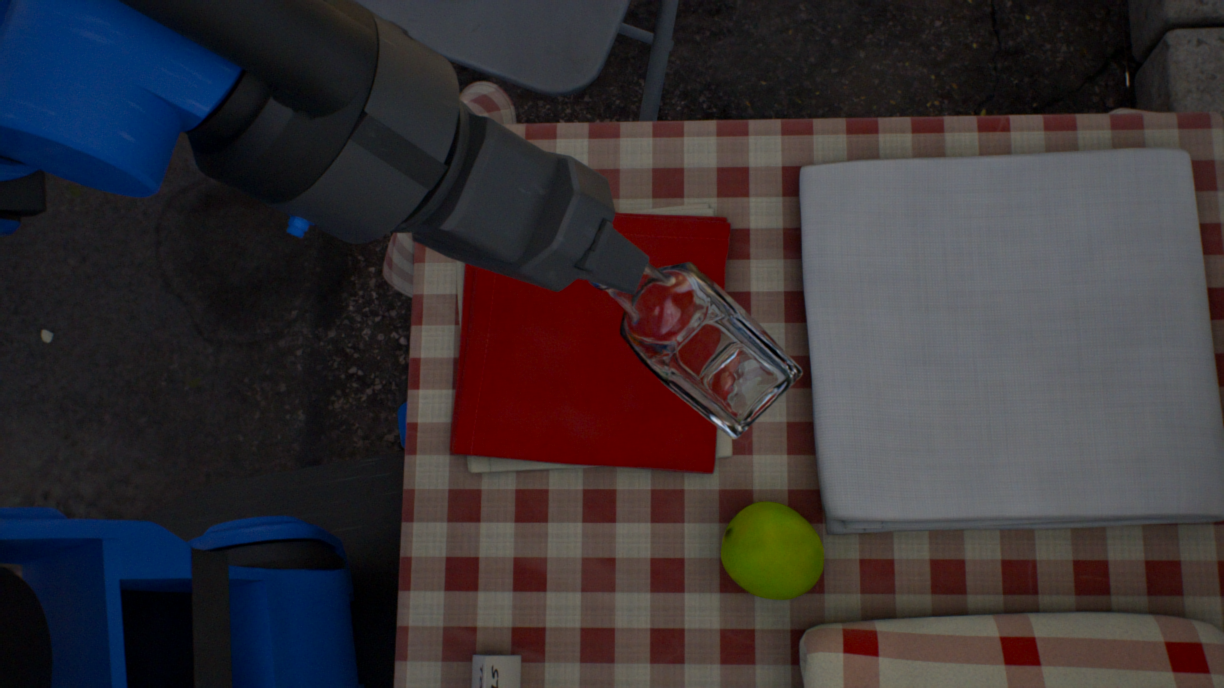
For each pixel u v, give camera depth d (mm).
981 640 845
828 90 1777
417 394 956
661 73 1508
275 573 967
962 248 936
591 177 543
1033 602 895
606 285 598
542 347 950
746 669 898
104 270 1788
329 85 439
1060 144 967
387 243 1770
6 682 711
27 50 414
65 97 412
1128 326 912
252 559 996
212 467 1716
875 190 945
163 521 1529
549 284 547
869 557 909
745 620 905
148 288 1778
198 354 1752
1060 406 908
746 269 961
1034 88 1759
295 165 472
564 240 529
